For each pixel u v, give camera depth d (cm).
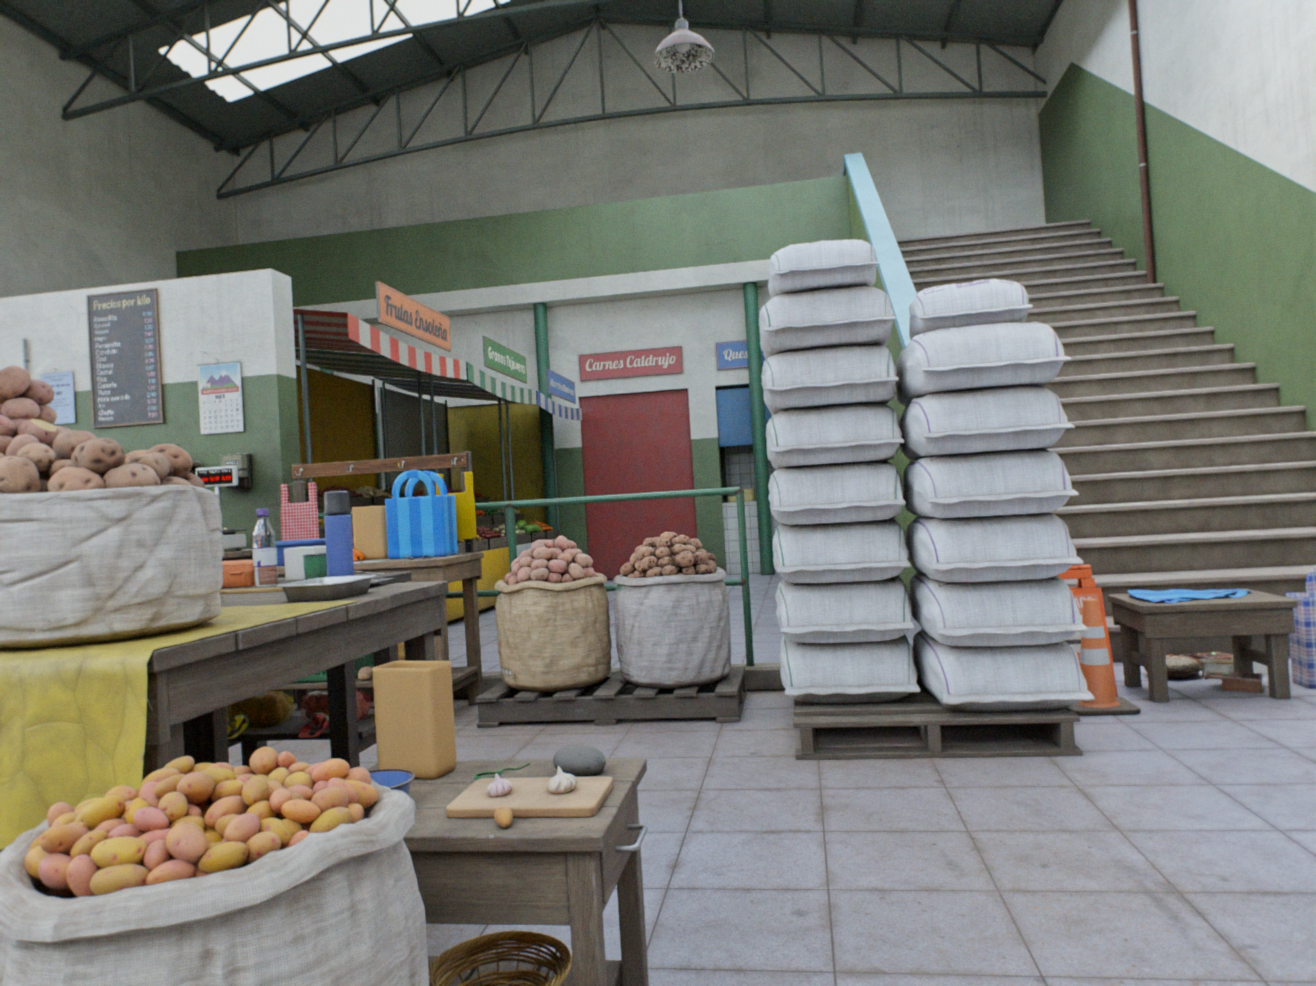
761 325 387.7
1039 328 341.9
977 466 341.9
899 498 362.5
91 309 528.3
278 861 94.0
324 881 97.4
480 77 1393.6
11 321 537.7
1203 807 268.2
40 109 1081.3
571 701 419.1
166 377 521.6
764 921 212.4
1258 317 708.5
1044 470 336.2
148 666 134.1
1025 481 335.7
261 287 512.6
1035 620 334.7
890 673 362.9
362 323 606.7
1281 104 657.9
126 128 1222.6
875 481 366.3
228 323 515.7
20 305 536.9
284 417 515.9
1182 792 281.9
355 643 196.3
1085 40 1058.1
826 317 368.0
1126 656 427.6
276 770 120.2
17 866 97.7
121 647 139.1
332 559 267.6
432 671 166.6
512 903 136.6
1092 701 386.5
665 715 412.2
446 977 158.0
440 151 1403.0
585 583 429.2
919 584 377.2
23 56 1061.5
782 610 373.8
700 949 200.9
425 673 166.0
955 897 218.9
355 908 100.1
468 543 483.1
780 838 263.6
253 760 122.9
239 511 513.8
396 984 103.1
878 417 368.7
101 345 527.1
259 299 512.8
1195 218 805.7
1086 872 228.5
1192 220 811.8
